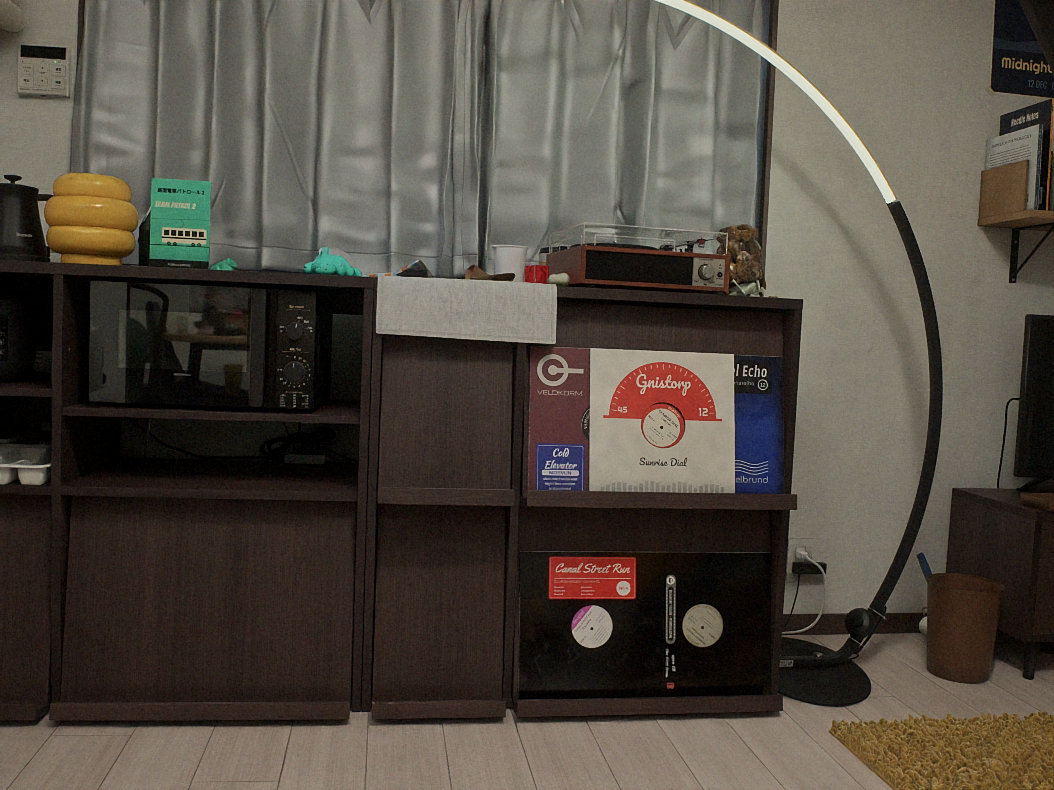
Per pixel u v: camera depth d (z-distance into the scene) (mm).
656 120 2442
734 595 2053
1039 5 117
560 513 2018
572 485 1943
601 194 2388
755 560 2068
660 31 2427
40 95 2189
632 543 2035
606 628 2000
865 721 1924
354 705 1929
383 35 2338
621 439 1965
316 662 1911
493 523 1995
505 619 1967
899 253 2544
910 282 2554
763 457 2017
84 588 1858
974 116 2549
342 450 2364
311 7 2311
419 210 2369
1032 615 2242
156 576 1882
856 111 2499
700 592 2042
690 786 1668
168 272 1815
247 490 1869
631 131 2447
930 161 2539
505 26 2371
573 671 1978
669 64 2441
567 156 2431
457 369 1942
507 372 1957
